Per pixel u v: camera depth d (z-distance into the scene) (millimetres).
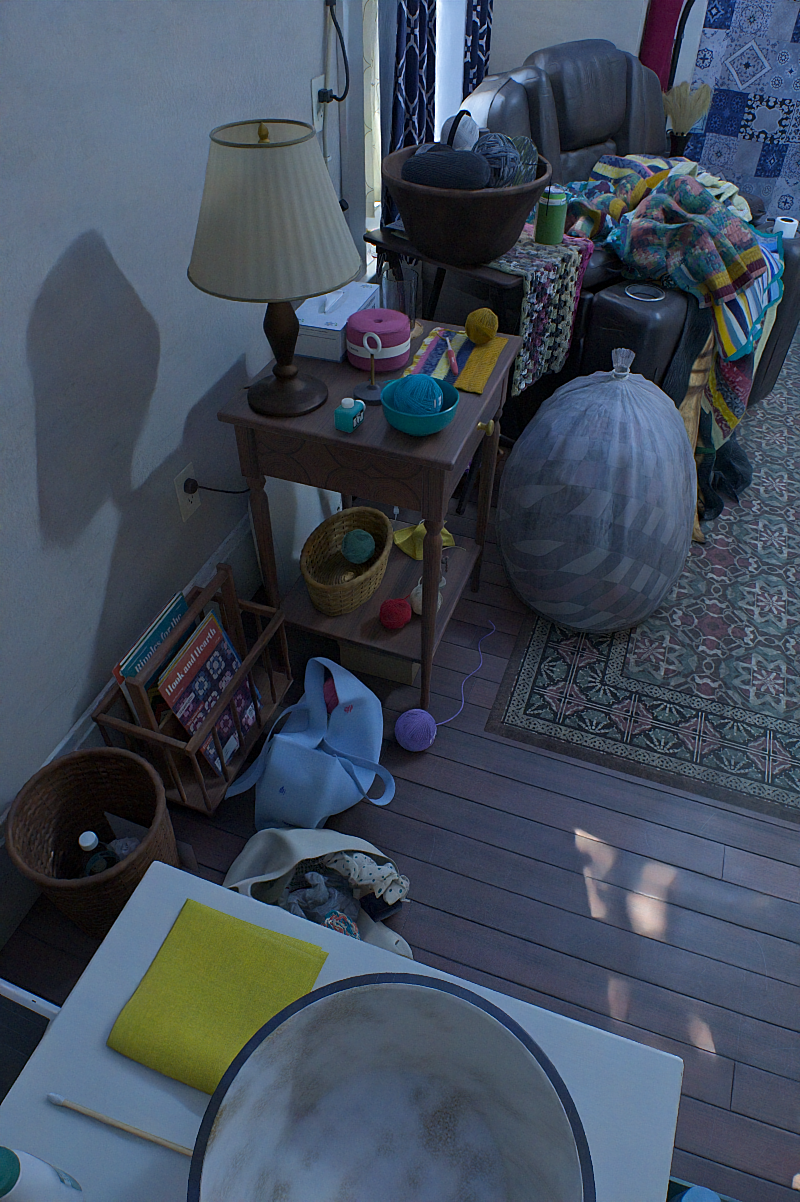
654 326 1947
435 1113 545
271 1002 597
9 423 1136
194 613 1474
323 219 1142
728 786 1652
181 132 1326
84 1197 506
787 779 1663
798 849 1551
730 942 1416
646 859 1538
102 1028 587
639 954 1402
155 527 1581
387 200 2107
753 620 2010
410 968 624
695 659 1913
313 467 1424
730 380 2186
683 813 1613
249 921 651
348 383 1460
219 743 1490
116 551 1475
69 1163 521
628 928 1438
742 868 1523
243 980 610
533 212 2162
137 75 1185
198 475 1689
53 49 1019
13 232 1047
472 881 1506
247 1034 579
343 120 1865
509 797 1641
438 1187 512
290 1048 523
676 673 1880
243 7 1387
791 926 1436
